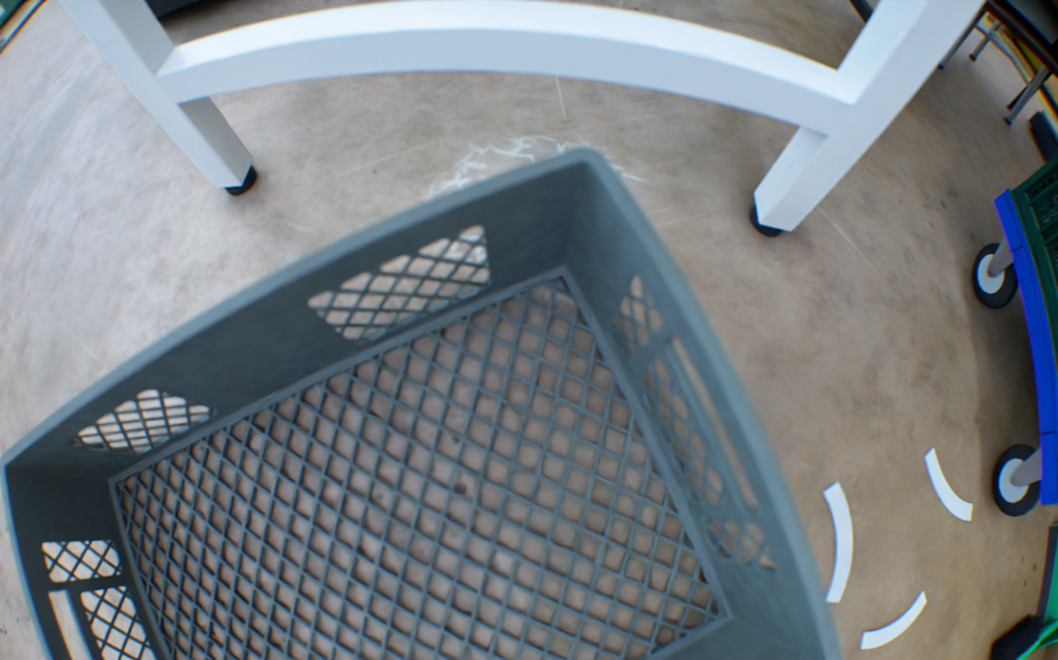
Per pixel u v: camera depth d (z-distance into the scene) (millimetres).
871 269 446
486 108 513
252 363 348
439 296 397
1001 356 408
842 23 590
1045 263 256
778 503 229
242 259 475
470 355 428
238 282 468
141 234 498
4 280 511
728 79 268
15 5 1292
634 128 499
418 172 491
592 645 360
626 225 282
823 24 582
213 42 286
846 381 414
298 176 500
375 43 280
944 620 328
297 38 273
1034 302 280
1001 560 333
